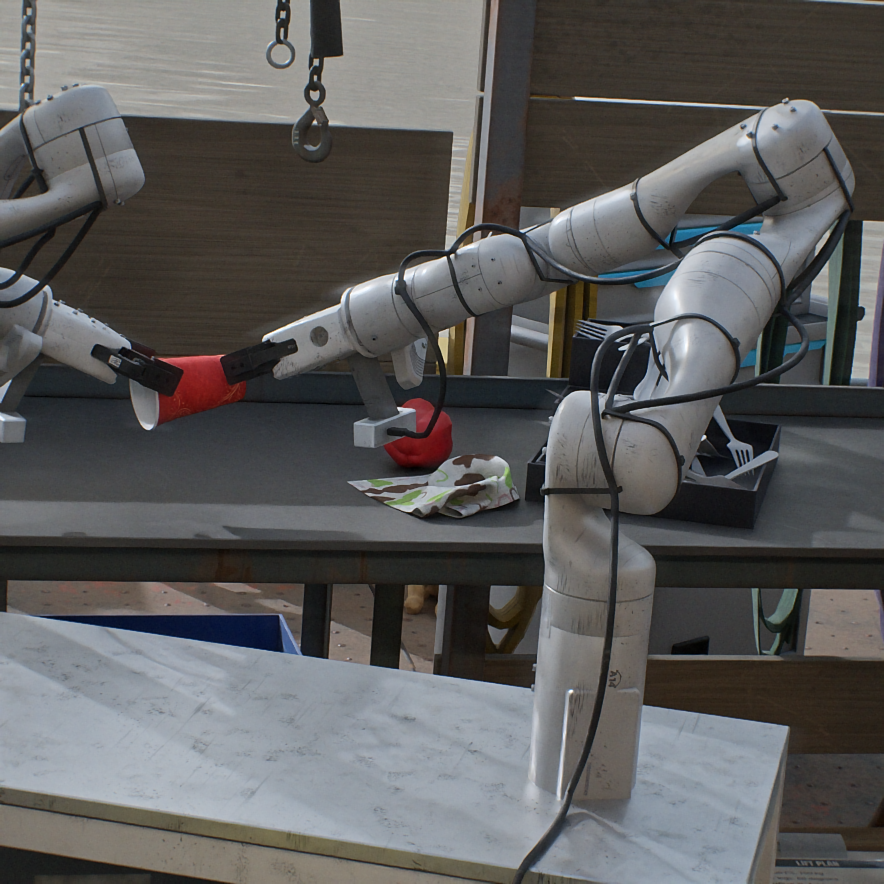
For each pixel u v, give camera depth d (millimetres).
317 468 2870
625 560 2059
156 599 4984
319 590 3974
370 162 3179
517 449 3022
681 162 2360
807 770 4341
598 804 2082
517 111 3199
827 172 2301
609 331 2982
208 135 3132
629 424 2021
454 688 2329
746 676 3517
